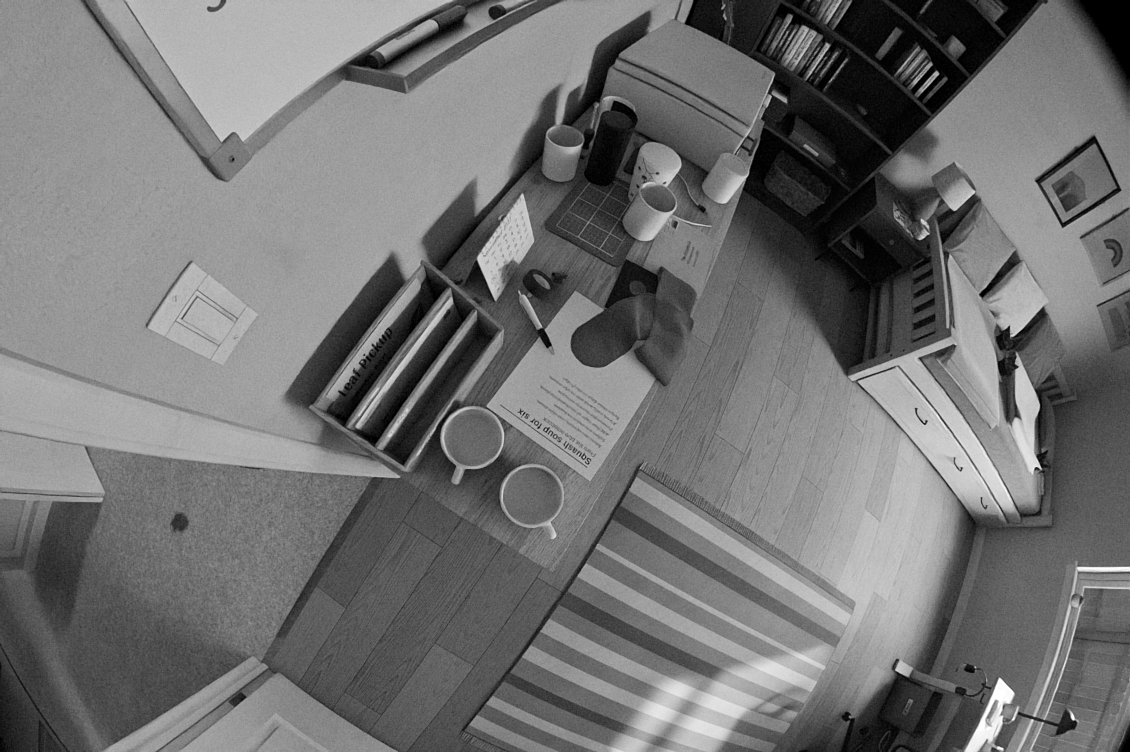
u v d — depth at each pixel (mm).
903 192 1142
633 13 624
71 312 162
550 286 657
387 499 1380
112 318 199
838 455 1421
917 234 1016
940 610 1211
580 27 506
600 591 1312
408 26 247
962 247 920
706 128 647
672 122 688
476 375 611
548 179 737
